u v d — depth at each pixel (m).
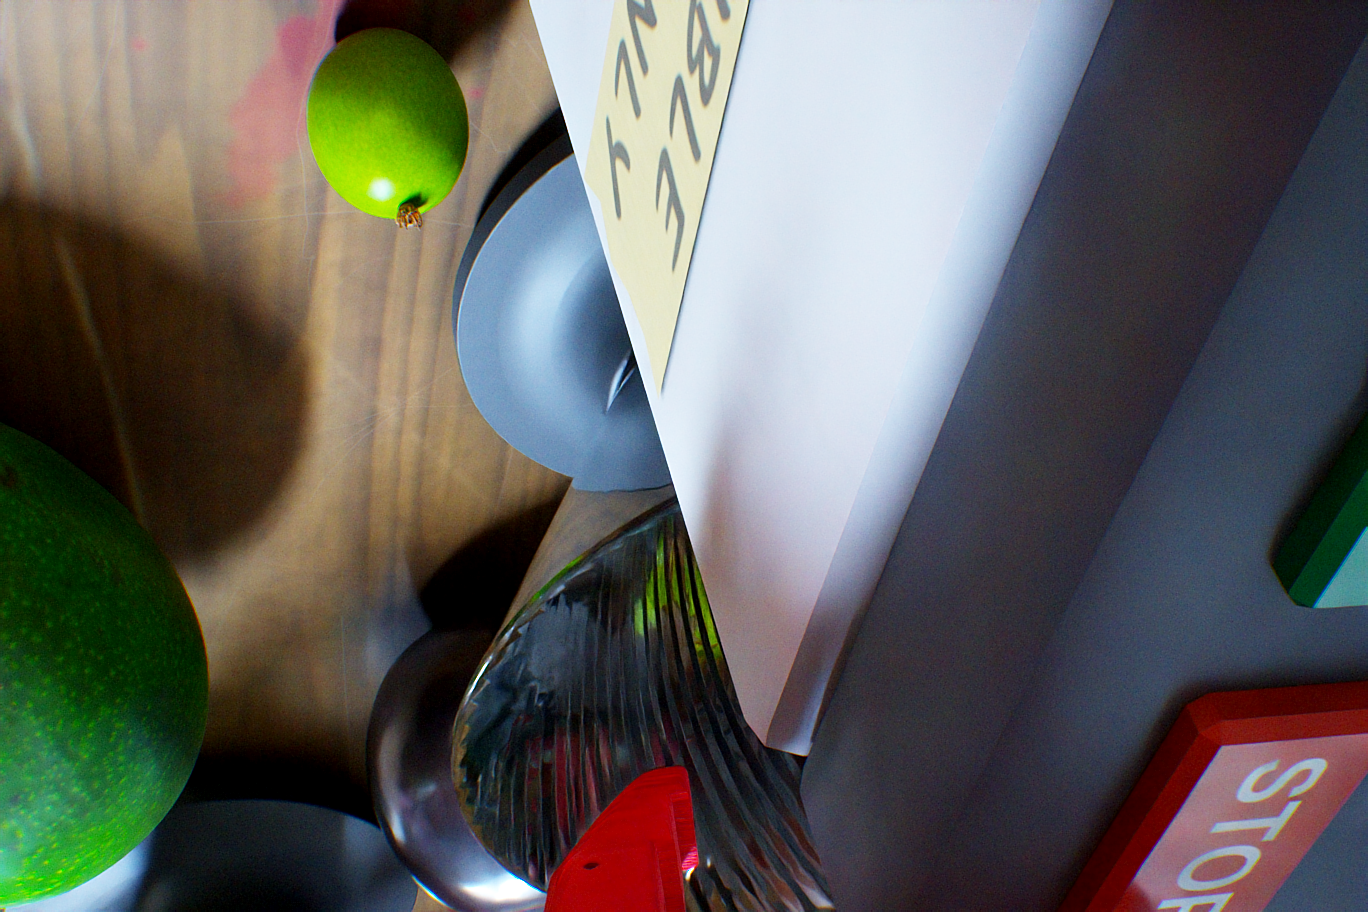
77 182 0.294
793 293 0.151
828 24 0.142
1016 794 0.135
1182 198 0.105
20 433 0.305
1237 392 0.107
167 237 0.305
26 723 0.288
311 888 0.421
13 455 0.294
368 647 0.393
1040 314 0.121
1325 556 0.116
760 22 0.156
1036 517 0.122
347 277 0.319
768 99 0.155
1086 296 0.115
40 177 0.292
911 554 0.141
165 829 0.403
